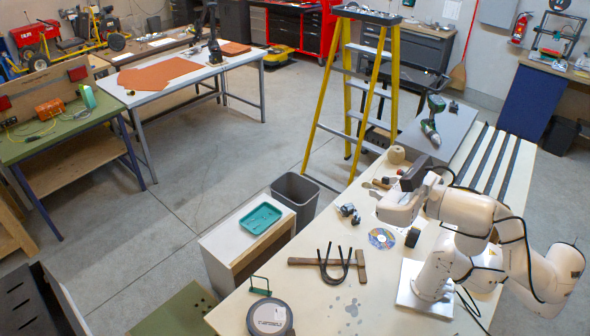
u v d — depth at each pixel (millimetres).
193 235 2208
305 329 929
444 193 610
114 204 2446
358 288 1039
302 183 2147
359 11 1660
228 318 958
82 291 1811
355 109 3675
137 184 2643
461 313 938
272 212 1753
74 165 2178
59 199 2483
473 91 3808
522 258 594
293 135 3227
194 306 1649
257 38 5455
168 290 1855
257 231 1645
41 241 2114
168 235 2204
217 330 925
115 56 2708
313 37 4554
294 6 3979
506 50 3277
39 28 4632
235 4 5117
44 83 1989
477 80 3702
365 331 916
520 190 1407
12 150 1687
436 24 3614
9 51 4557
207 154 2980
